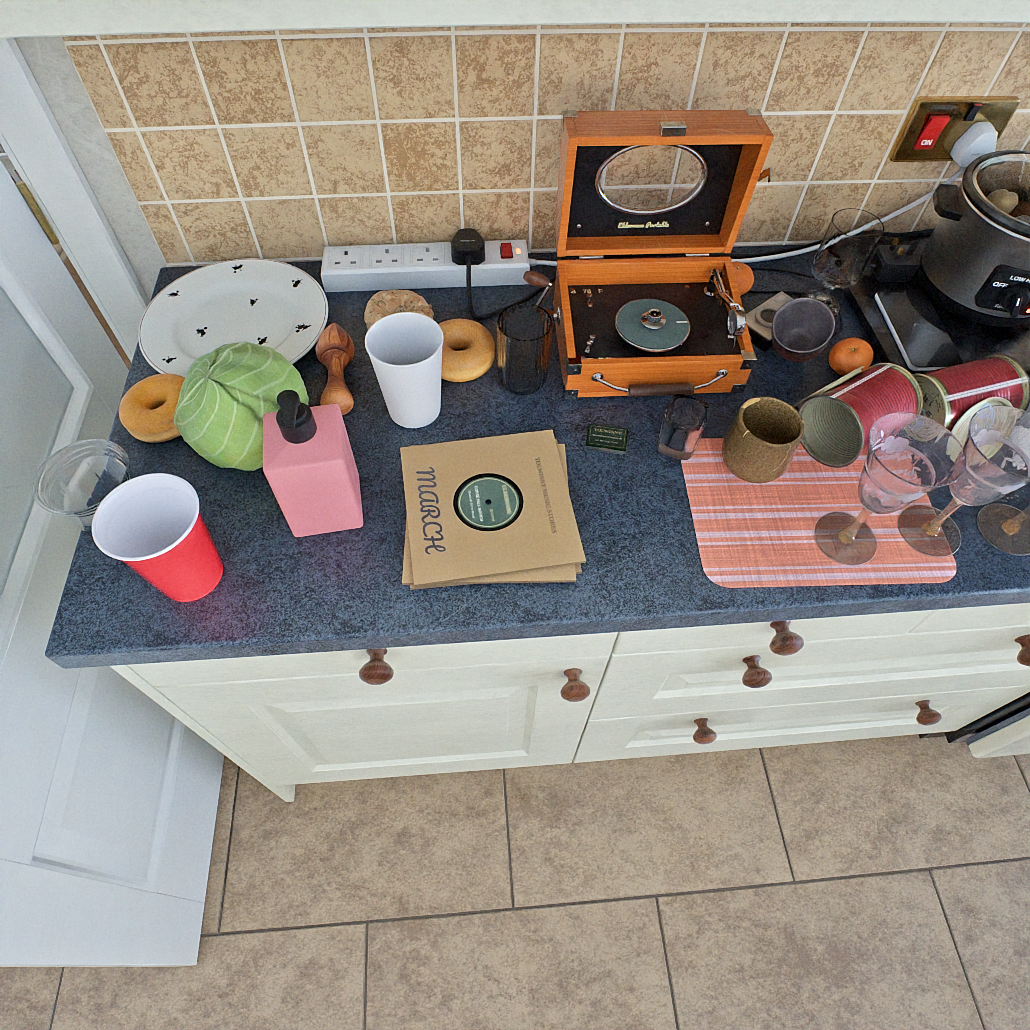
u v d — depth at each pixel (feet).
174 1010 4.188
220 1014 4.183
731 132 2.541
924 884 4.638
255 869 4.618
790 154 3.155
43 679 2.965
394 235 3.352
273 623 2.372
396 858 4.673
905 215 3.473
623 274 3.028
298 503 2.378
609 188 3.236
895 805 4.911
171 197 3.090
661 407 2.934
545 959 4.374
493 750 4.119
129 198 3.103
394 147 2.987
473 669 2.974
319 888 4.566
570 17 1.753
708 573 2.500
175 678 2.798
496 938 4.431
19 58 2.560
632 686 3.333
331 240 3.341
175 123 2.826
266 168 3.017
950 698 3.993
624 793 4.927
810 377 3.046
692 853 4.722
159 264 3.399
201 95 2.745
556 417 2.893
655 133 2.526
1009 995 4.300
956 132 3.091
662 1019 4.213
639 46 2.726
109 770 3.466
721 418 2.908
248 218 3.214
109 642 2.323
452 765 4.339
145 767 3.838
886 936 4.470
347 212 3.225
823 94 2.938
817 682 3.572
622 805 4.883
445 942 4.414
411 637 2.397
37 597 2.959
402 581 2.435
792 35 2.734
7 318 7.429
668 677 3.353
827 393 2.651
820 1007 4.258
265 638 2.343
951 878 4.659
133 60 2.619
